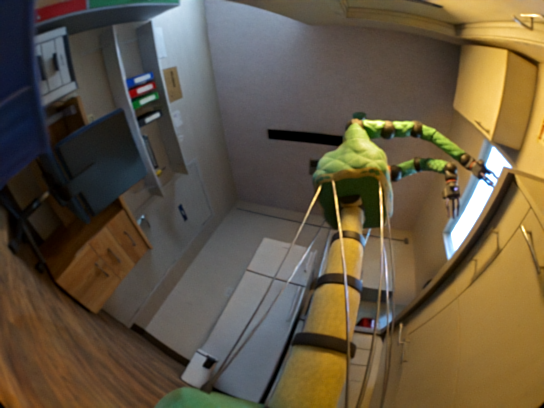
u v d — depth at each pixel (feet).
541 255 0.652
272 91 8.139
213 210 10.301
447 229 5.706
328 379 1.067
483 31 1.767
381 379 3.013
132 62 4.788
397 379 2.380
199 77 7.742
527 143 1.990
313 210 11.003
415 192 8.169
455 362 1.245
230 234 10.513
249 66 7.812
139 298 6.160
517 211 1.151
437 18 2.763
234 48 7.527
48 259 2.560
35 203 2.034
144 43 4.668
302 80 7.451
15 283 0.826
